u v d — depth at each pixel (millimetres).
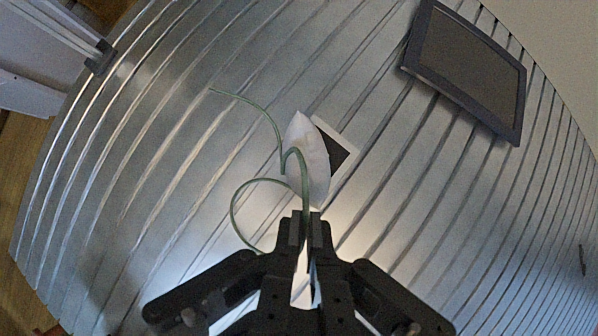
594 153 317
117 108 296
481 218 303
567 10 193
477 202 304
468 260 299
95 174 297
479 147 309
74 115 293
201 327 70
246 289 102
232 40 305
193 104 305
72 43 221
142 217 289
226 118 300
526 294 299
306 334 68
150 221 301
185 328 68
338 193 300
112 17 1018
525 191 316
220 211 294
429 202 302
